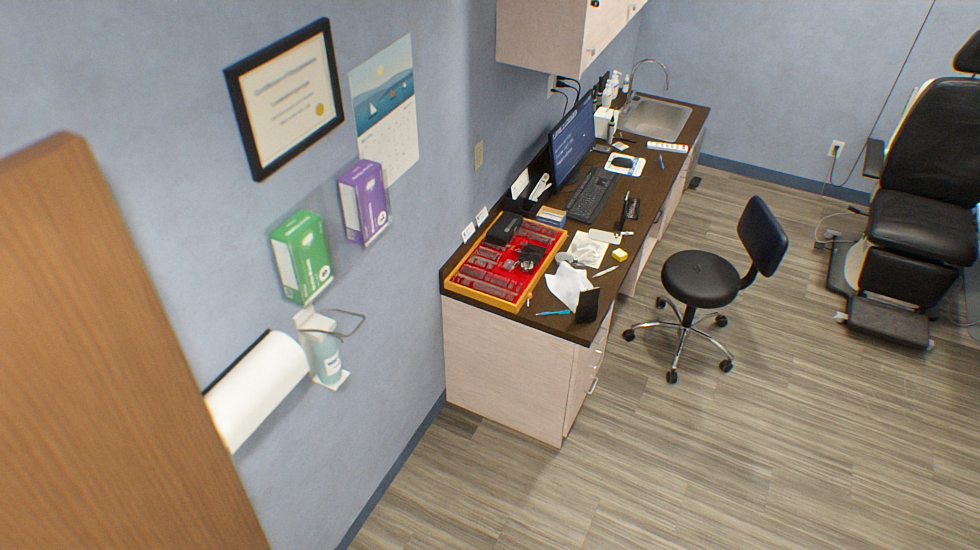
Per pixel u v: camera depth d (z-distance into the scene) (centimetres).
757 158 454.6
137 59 113.2
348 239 188.8
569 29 225.5
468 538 263.2
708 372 329.9
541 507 273.6
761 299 370.7
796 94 418.2
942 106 333.0
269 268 162.5
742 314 361.4
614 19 255.9
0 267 80.1
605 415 309.1
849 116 412.1
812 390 322.6
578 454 293.0
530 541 262.7
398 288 230.7
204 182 135.0
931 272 333.8
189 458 121.7
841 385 325.3
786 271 389.2
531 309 254.5
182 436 118.1
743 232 309.4
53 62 100.9
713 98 443.4
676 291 305.2
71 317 90.6
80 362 94.3
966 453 297.6
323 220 177.0
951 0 355.3
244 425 149.8
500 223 282.2
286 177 157.7
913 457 295.3
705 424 306.3
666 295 371.9
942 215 344.0
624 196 313.2
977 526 271.7
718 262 317.2
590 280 267.7
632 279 362.9
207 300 146.3
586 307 244.1
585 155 326.2
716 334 349.7
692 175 452.9
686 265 314.7
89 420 99.0
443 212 245.5
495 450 293.8
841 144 423.7
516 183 293.7
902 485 284.8
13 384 86.5
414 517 269.5
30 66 98.1
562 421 281.8
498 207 292.2
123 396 103.2
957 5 355.4
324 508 231.1
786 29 398.7
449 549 259.7
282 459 195.6
